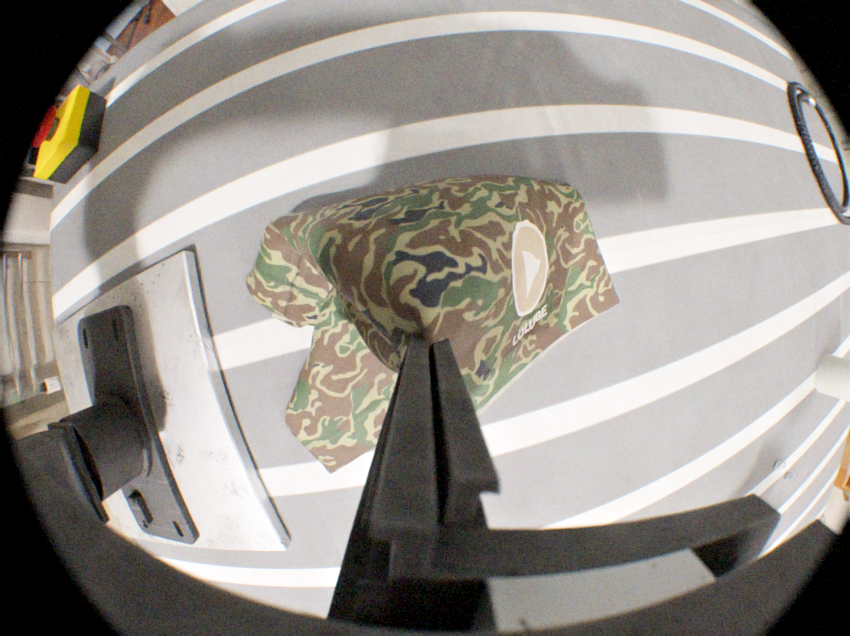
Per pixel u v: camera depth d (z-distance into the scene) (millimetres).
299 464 205
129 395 170
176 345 179
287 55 176
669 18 183
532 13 181
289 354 198
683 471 223
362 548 68
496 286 122
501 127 191
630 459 217
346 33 177
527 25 182
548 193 171
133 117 169
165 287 175
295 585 215
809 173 206
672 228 202
